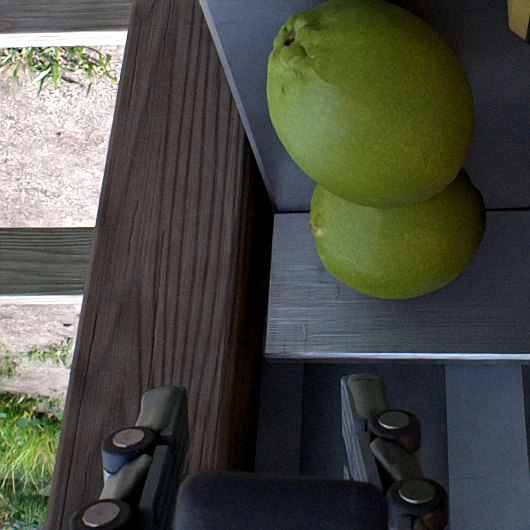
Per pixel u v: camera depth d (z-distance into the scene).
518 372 0.440
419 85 0.248
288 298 0.407
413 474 0.224
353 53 0.246
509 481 0.420
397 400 0.444
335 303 0.403
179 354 0.385
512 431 0.429
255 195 0.443
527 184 0.396
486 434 0.435
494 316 0.394
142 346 0.389
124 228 0.417
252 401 0.425
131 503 0.217
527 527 0.407
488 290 0.400
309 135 0.249
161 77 0.456
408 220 0.323
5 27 1.223
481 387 0.446
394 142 0.247
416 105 0.247
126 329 0.393
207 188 0.423
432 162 0.255
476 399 0.445
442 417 0.447
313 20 0.255
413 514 0.202
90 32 1.210
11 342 4.122
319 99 0.245
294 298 0.406
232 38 0.302
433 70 0.253
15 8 1.237
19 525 12.579
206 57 0.459
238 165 0.427
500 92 0.328
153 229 0.415
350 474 0.269
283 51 0.252
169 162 0.432
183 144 0.436
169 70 0.458
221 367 0.381
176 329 0.391
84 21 1.215
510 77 0.319
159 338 0.390
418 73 0.249
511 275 0.402
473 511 0.422
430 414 0.446
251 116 0.349
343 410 0.267
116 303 0.399
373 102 0.244
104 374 0.384
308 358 0.394
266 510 0.094
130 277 0.405
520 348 0.386
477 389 0.447
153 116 0.445
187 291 0.399
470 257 0.340
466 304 0.398
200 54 0.461
